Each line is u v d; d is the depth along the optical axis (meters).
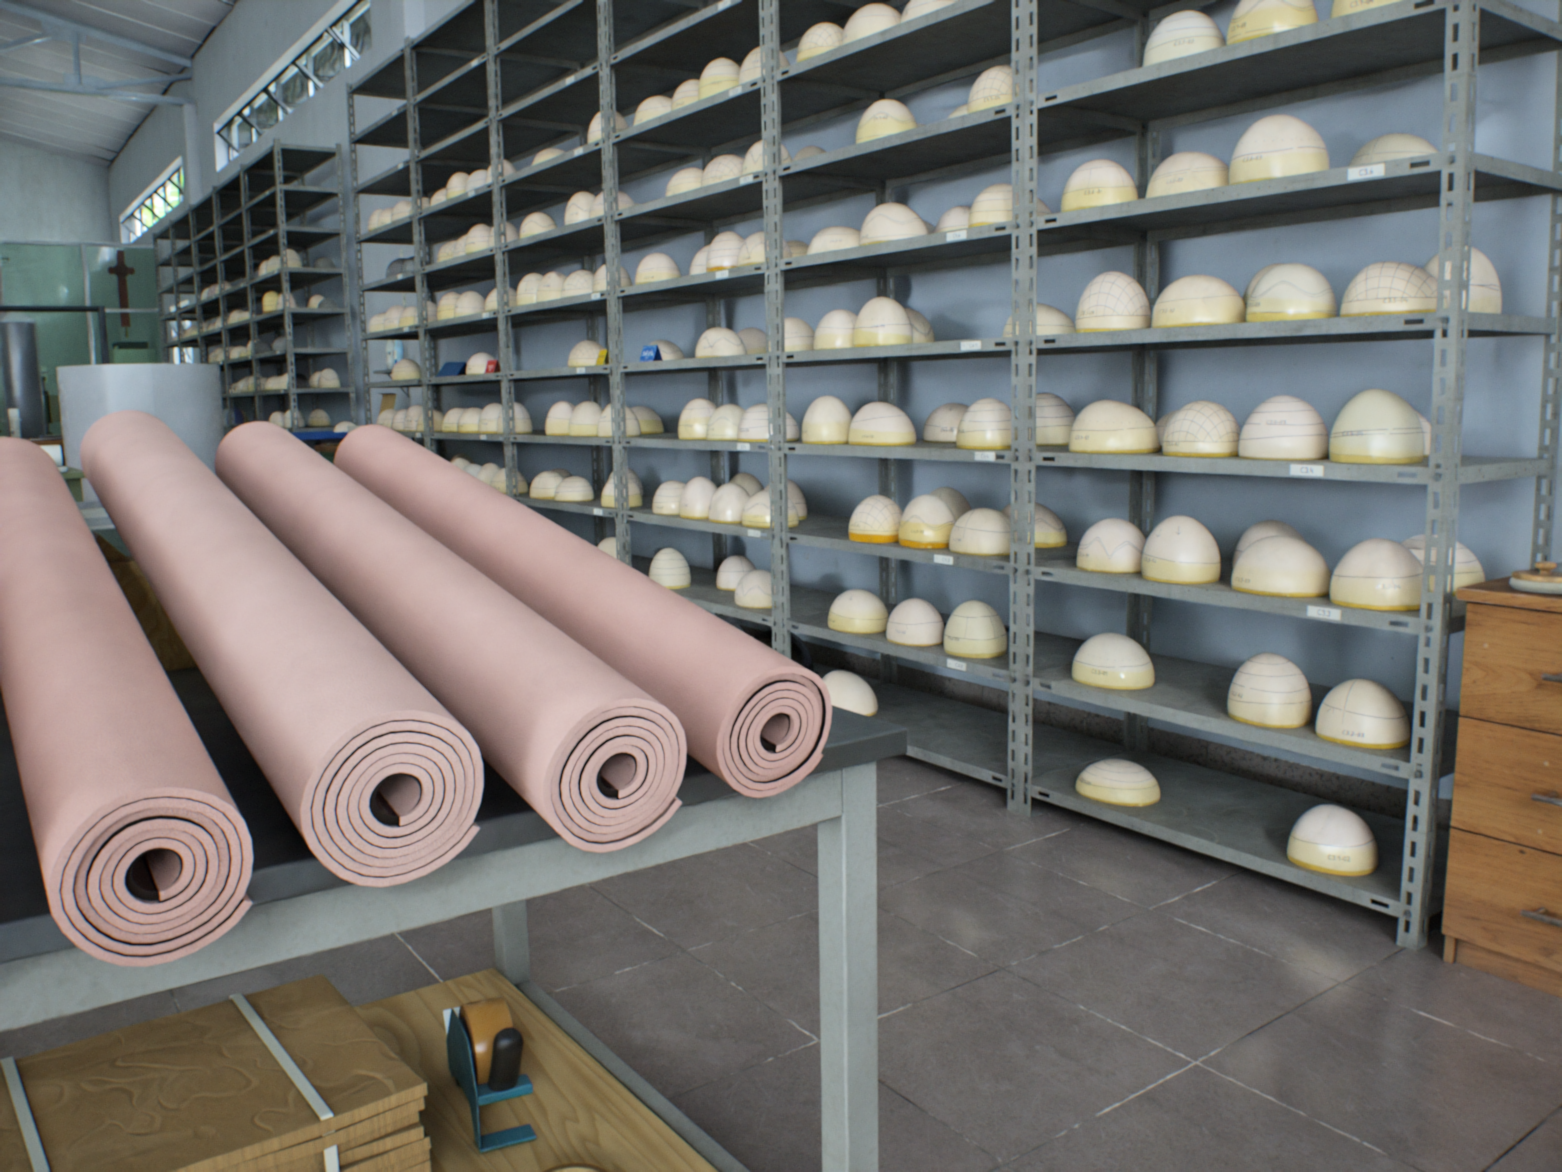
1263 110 2.943
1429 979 2.161
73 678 0.787
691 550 5.340
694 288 4.580
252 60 10.557
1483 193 2.447
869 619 3.605
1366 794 2.913
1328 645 2.959
